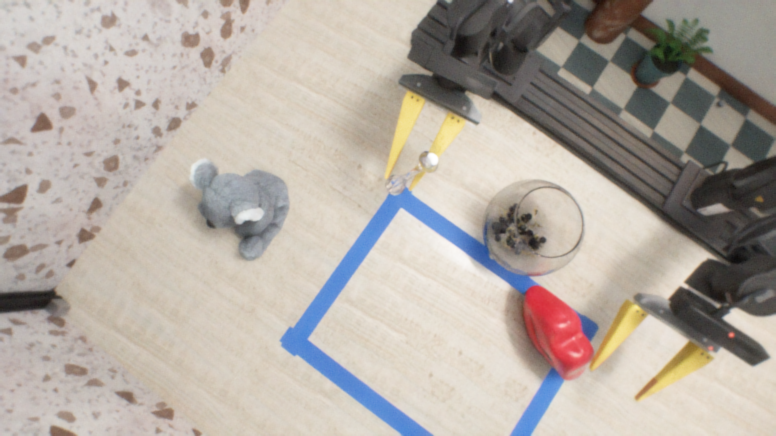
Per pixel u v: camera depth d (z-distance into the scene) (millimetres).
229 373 678
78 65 486
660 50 1489
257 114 746
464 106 484
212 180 544
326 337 689
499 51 666
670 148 1671
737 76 1627
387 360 685
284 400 673
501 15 417
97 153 599
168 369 678
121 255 705
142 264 703
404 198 725
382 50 767
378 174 731
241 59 762
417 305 699
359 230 716
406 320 695
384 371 682
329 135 741
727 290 415
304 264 707
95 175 622
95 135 575
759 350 401
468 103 484
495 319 696
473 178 732
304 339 688
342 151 737
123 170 672
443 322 695
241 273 703
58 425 484
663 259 714
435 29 732
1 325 565
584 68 1719
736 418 675
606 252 715
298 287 701
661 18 1632
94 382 596
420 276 706
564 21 1752
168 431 612
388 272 706
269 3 735
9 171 489
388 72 761
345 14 778
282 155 735
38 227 582
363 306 697
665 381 508
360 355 685
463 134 744
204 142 737
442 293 702
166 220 715
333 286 701
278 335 689
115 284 698
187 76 670
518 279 707
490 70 709
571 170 737
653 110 1695
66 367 583
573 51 1730
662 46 1511
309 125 744
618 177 704
